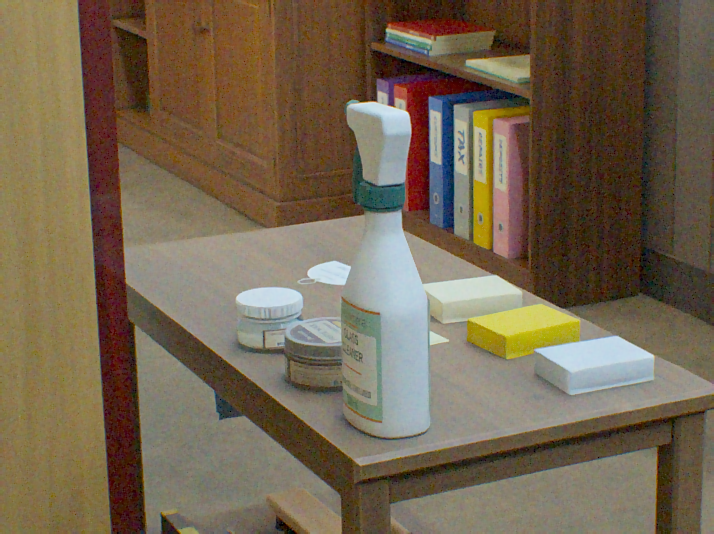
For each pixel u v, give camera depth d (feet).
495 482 11.067
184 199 18.132
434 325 5.612
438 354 5.346
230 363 5.305
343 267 6.245
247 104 17.108
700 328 13.860
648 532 10.326
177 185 18.716
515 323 5.381
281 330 5.364
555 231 14.192
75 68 5.197
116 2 20.472
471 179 15.061
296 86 16.481
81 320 5.394
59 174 5.253
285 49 16.358
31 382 5.373
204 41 17.886
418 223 15.933
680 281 14.236
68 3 5.141
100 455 5.529
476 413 4.871
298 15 16.332
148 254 6.462
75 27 5.167
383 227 4.629
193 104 18.460
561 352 5.119
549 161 14.008
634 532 10.330
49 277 5.317
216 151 18.009
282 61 16.374
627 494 10.851
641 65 14.164
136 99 20.859
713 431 11.804
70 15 5.152
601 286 14.515
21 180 5.208
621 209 14.417
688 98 13.829
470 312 5.640
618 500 10.768
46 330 5.353
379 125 4.519
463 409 4.902
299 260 6.348
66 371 5.413
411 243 6.533
